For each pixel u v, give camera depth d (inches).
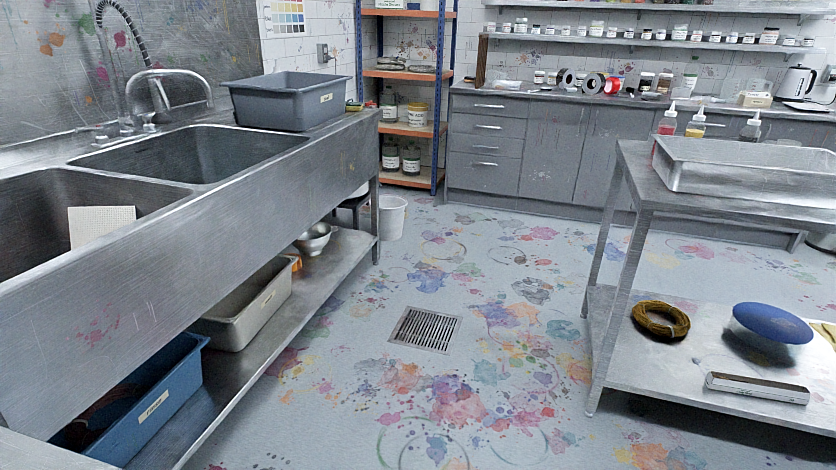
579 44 131.01
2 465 18.96
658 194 51.44
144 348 41.57
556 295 95.73
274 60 87.20
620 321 58.30
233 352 65.32
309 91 70.56
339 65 125.43
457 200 140.14
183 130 70.62
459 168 132.78
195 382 57.84
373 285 96.84
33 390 32.44
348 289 95.16
